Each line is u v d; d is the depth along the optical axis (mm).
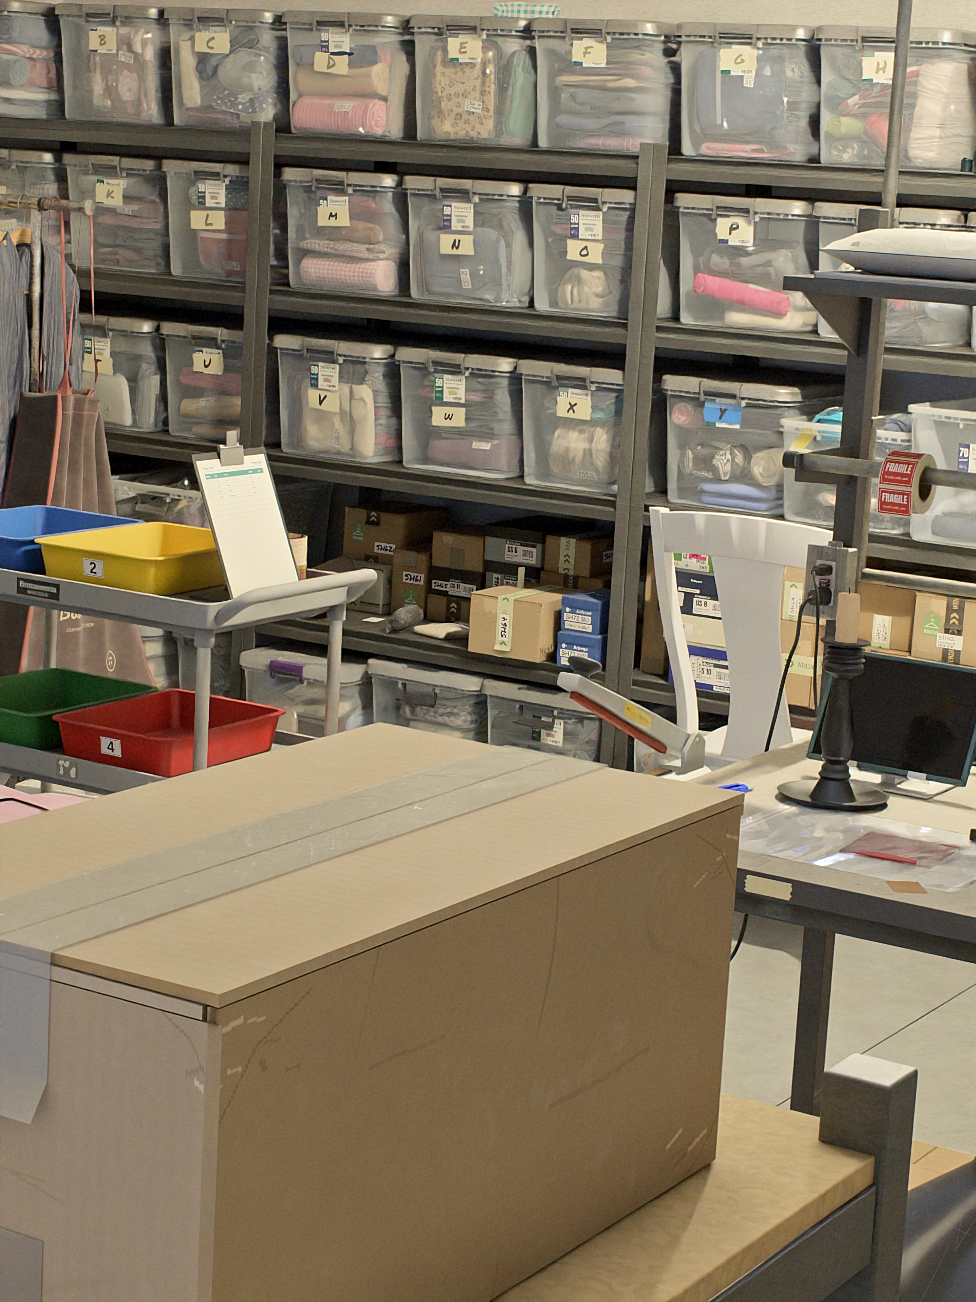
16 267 6404
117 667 6652
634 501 6903
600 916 945
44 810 1078
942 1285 1385
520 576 7294
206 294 7554
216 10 7408
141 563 5198
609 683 7013
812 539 5806
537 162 6933
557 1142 942
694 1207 1012
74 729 5341
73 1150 792
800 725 6740
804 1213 1022
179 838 921
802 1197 1028
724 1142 1081
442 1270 886
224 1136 768
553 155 6919
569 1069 942
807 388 6734
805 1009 4358
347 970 811
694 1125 1036
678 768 4064
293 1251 808
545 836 949
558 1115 940
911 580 4262
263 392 7486
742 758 6130
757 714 6080
